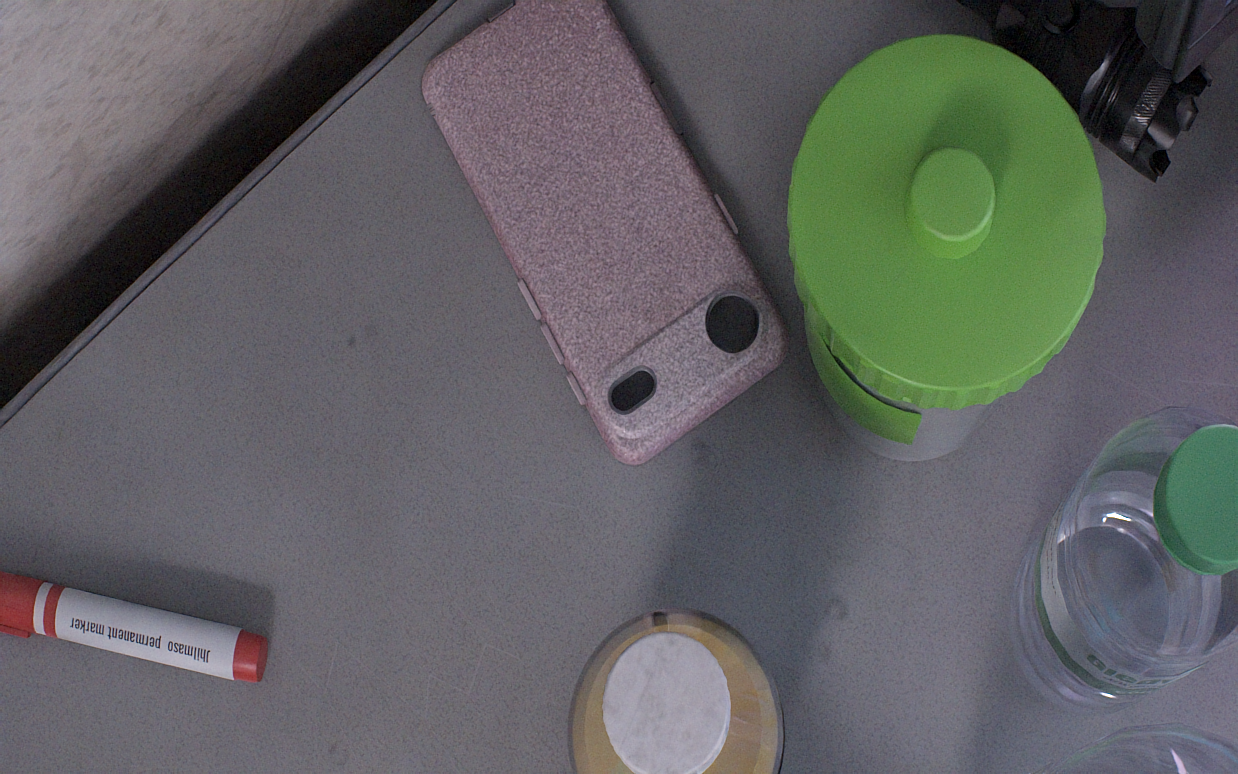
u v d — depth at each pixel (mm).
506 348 802
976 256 639
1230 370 785
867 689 770
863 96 651
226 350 808
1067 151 644
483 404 799
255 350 808
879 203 644
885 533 781
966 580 775
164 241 917
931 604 775
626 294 795
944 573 776
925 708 767
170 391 807
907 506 782
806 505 784
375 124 822
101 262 886
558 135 808
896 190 644
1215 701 761
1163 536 566
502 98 812
